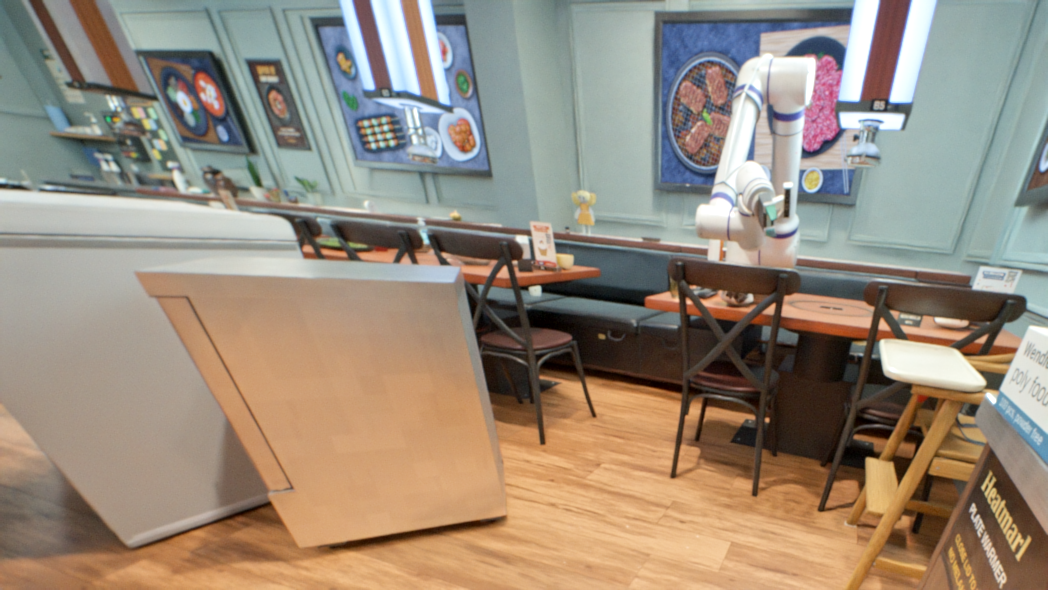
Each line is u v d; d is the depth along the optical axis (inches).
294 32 142.01
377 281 41.55
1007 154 100.74
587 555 57.33
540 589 51.44
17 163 179.69
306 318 40.84
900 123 59.95
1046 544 10.98
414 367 46.54
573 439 87.02
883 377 97.41
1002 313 49.58
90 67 89.73
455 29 126.47
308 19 139.32
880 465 59.01
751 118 58.26
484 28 110.87
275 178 172.73
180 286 36.45
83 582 46.84
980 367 49.90
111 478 47.89
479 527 60.51
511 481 71.53
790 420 85.72
